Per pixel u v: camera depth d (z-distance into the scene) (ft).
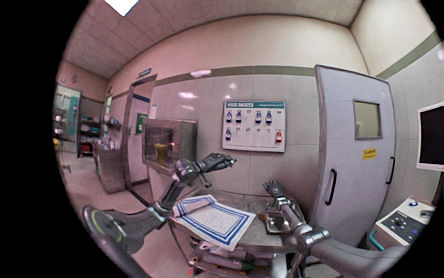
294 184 2.687
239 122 3.048
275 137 2.887
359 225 1.311
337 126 1.865
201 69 3.544
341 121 1.866
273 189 2.175
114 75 5.538
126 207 2.082
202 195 2.407
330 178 1.737
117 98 4.522
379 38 1.696
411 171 0.766
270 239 1.144
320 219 1.596
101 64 3.209
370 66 2.626
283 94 3.065
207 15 3.551
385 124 1.663
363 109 2.688
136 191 3.803
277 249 1.038
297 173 2.725
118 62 4.421
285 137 2.849
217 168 1.529
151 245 1.117
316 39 3.229
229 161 1.732
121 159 3.583
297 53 3.220
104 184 1.763
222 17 3.796
